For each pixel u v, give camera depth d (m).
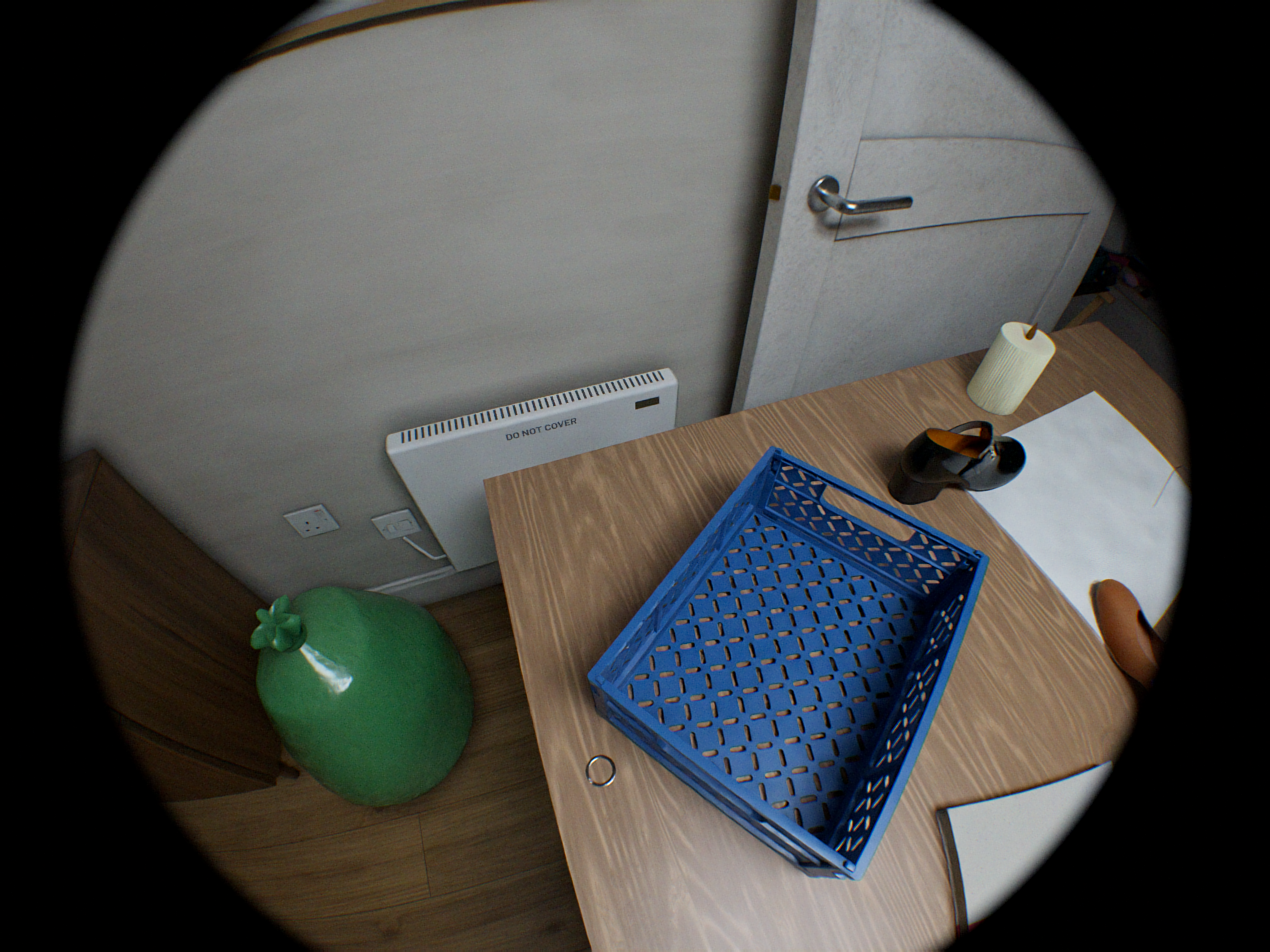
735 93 0.656
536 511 0.674
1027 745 0.461
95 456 0.683
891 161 0.671
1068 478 0.679
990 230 0.860
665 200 0.752
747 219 0.819
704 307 0.932
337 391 0.814
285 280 0.653
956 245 0.861
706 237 0.823
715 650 0.539
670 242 0.810
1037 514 0.641
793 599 0.574
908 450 0.611
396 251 0.680
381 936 0.874
